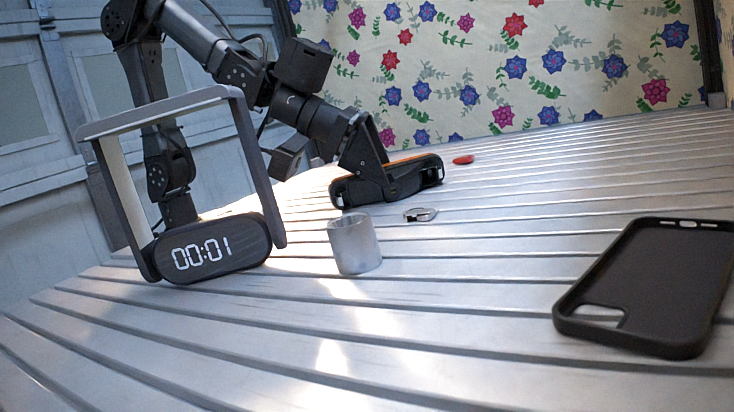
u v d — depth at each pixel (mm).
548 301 275
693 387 173
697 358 188
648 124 716
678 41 744
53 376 335
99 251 1467
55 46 1336
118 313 454
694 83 753
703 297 227
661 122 704
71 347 409
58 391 332
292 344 305
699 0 681
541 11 854
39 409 286
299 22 1167
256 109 604
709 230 299
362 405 224
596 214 398
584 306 259
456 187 622
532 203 473
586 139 718
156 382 303
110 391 294
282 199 881
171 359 323
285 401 242
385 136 1152
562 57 864
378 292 354
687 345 186
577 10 818
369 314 321
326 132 607
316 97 612
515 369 221
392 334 286
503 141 896
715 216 321
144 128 688
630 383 188
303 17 1155
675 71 764
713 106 703
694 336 188
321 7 1116
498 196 537
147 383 317
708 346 193
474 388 215
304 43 567
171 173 697
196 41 610
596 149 633
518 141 854
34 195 1267
